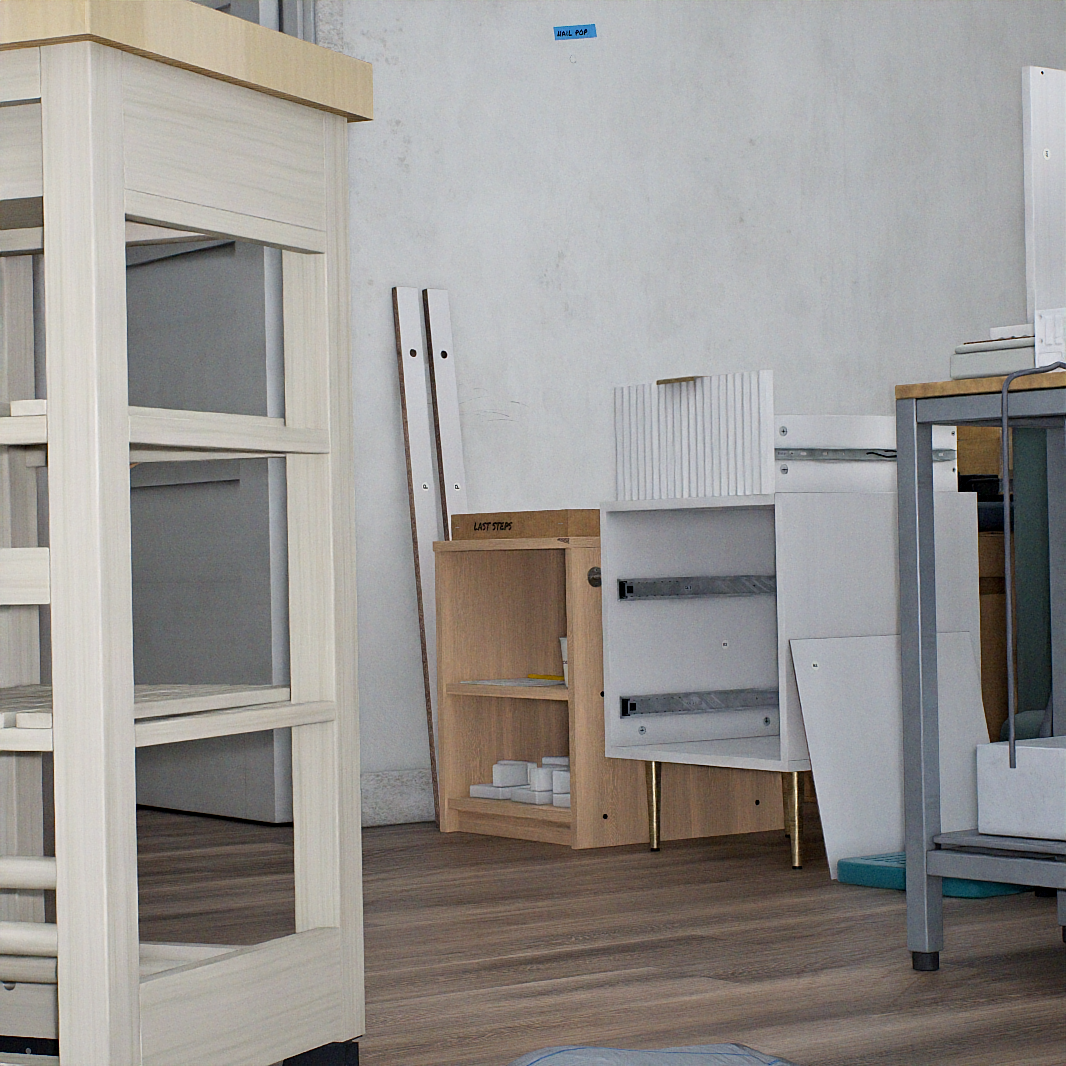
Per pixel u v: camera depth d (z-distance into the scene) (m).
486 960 3.098
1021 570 4.740
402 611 4.736
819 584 3.892
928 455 2.966
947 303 5.526
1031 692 4.721
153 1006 2.041
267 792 4.717
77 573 1.995
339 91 2.319
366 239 4.708
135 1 2.023
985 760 2.952
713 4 5.178
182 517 4.997
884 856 3.777
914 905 2.960
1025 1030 2.578
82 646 1.994
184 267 4.979
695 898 3.616
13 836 2.457
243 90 2.198
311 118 2.303
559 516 4.306
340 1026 2.313
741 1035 2.583
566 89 4.969
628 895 3.663
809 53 5.320
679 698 4.272
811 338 5.307
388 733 4.713
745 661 4.359
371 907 3.592
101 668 1.988
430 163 4.789
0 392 2.463
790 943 3.183
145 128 2.060
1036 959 3.020
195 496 4.954
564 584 4.717
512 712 4.646
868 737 3.892
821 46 5.339
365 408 4.699
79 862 1.995
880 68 5.430
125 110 2.034
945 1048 2.494
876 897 3.587
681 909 3.507
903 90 5.466
